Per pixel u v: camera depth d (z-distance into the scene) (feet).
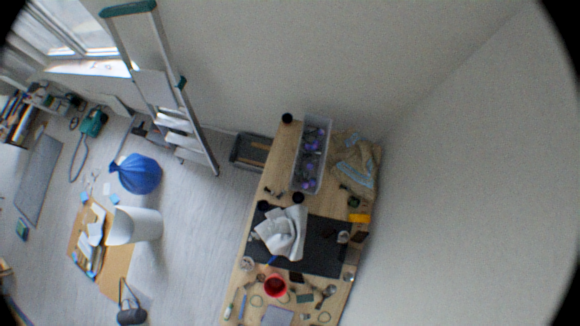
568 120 0.452
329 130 2.880
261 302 2.623
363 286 2.403
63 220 5.234
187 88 3.829
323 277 2.727
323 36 1.838
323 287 2.686
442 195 1.491
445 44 1.300
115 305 4.571
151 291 4.817
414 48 1.524
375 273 2.244
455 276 1.024
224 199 5.611
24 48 2.849
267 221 2.865
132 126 6.234
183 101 3.080
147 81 2.730
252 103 3.857
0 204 5.209
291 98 3.303
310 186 3.050
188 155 5.108
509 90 0.843
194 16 1.861
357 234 2.775
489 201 0.936
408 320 1.282
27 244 4.818
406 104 2.399
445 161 1.553
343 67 2.214
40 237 4.965
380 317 1.697
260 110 4.069
